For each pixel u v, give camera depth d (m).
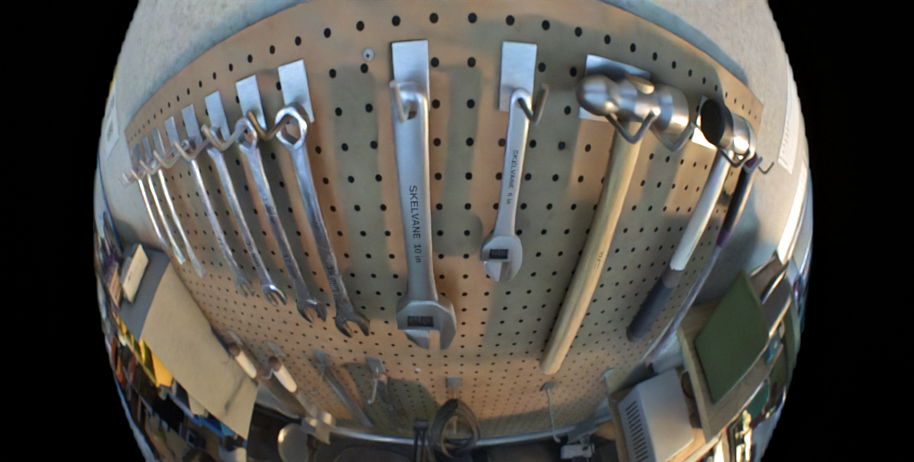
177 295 0.316
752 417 0.442
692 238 0.216
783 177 0.215
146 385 0.444
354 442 0.816
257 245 0.267
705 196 0.191
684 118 0.144
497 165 0.218
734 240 0.311
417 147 0.183
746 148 0.140
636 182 0.224
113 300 0.175
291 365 0.451
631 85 0.145
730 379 0.232
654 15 0.156
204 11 0.135
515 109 0.174
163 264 0.294
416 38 0.163
